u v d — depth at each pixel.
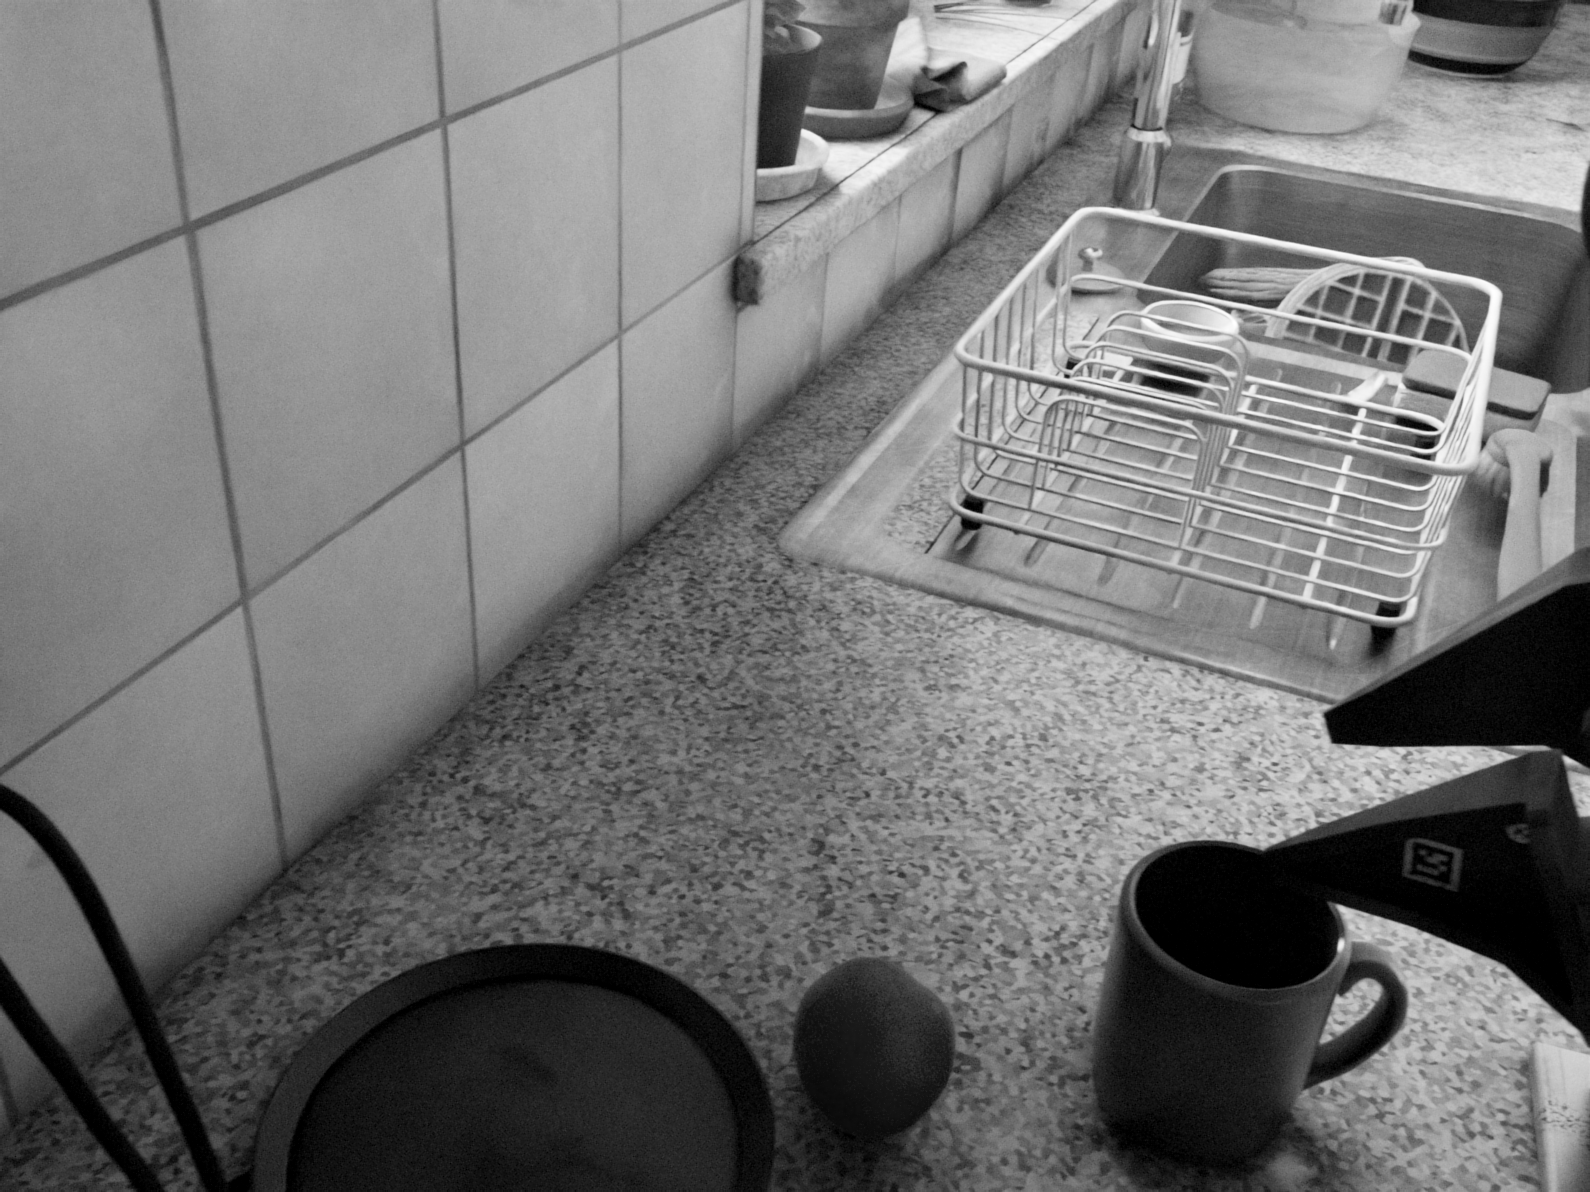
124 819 0.585
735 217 0.953
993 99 1.331
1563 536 1.030
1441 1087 0.628
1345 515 0.983
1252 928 0.613
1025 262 1.384
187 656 0.593
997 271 1.361
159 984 0.630
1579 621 0.421
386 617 0.712
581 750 0.774
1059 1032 0.640
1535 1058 0.632
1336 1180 0.588
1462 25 2.005
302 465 0.627
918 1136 0.593
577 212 0.776
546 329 0.778
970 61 1.329
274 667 0.645
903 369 1.177
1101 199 1.534
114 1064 0.597
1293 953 0.600
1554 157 1.771
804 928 0.681
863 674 0.843
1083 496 0.981
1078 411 1.086
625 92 0.789
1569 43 2.279
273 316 0.588
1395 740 0.452
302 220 0.589
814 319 1.127
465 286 0.701
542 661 0.834
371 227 0.628
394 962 0.649
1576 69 2.142
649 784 0.755
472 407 0.733
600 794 0.747
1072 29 1.536
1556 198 1.641
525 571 0.823
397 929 0.665
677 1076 0.589
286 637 0.647
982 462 1.014
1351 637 0.911
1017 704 0.829
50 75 0.468
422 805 0.732
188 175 0.530
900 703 0.823
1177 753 0.802
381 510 0.686
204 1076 0.595
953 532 0.985
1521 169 1.722
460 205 0.681
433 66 0.639
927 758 0.785
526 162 0.721
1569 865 0.334
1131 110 1.825
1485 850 0.365
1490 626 0.430
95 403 0.518
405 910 0.675
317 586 0.658
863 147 1.168
